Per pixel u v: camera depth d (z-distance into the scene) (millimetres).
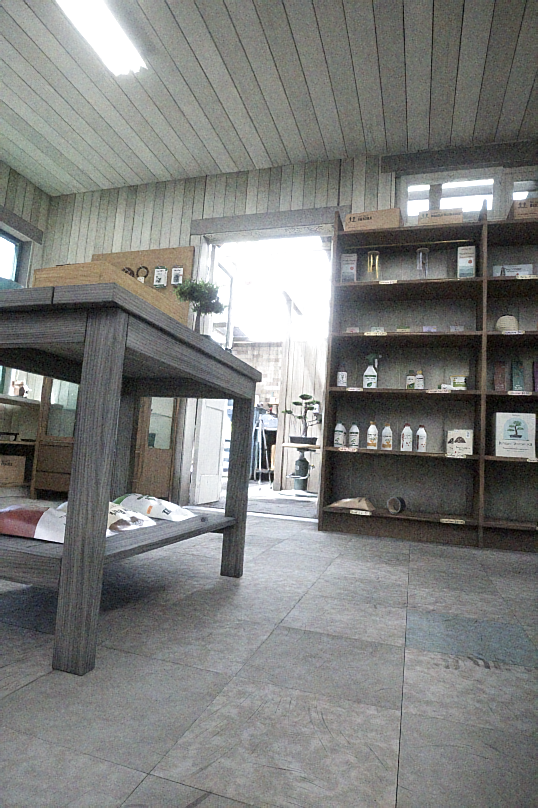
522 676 947
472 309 2975
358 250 3180
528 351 2848
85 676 834
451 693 860
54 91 2901
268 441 8588
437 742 700
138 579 1489
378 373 3102
